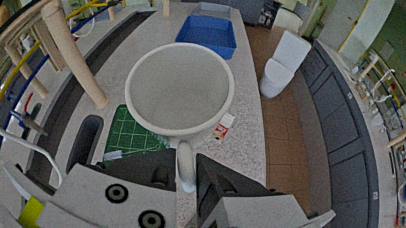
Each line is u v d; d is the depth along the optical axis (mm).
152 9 1075
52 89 486
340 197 728
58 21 153
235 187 64
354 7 696
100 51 791
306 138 1462
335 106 1025
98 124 467
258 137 473
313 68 1389
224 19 830
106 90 511
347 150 804
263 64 2137
